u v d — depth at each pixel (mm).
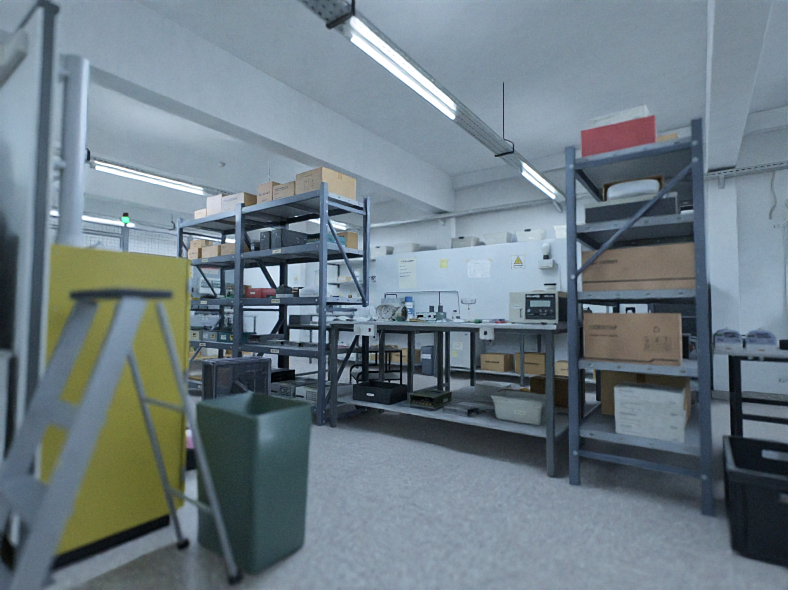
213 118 3504
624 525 1829
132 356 1477
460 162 6159
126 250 6271
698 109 4529
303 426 1640
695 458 2691
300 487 1629
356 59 3675
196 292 7105
